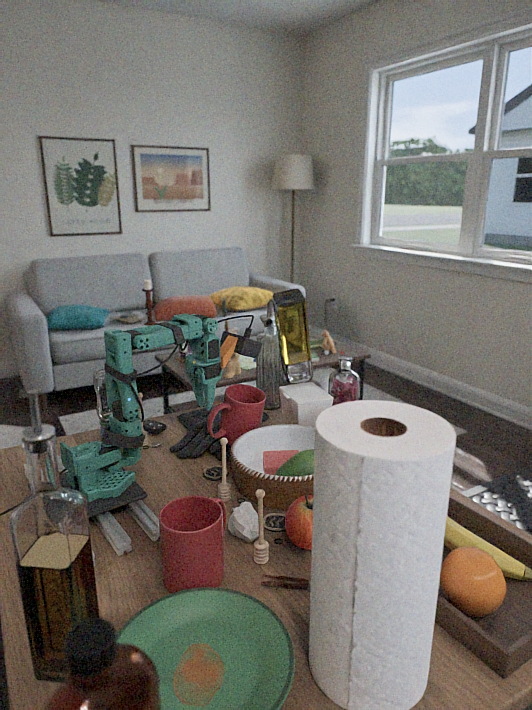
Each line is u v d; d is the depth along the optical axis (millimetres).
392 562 451
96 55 3455
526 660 561
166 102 3749
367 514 442
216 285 3932
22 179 3426
